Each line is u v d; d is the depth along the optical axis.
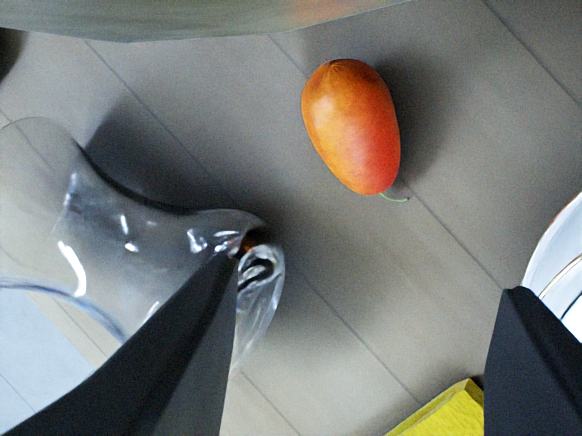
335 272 0.219
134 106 0.227
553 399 0.058
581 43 0.167
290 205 0.217
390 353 0.222
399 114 0.192
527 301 0.071
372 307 0.219
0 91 0.248
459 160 0.190
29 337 1.698
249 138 0.214
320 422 0.245
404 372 0.223
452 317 0.209
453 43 0.179
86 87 0.232
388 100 0.175
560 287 0.125
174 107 0.220
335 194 0.209
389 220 0.205
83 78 0.231
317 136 0.176
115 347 0.274
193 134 0.221
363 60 0.190
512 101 0.178
